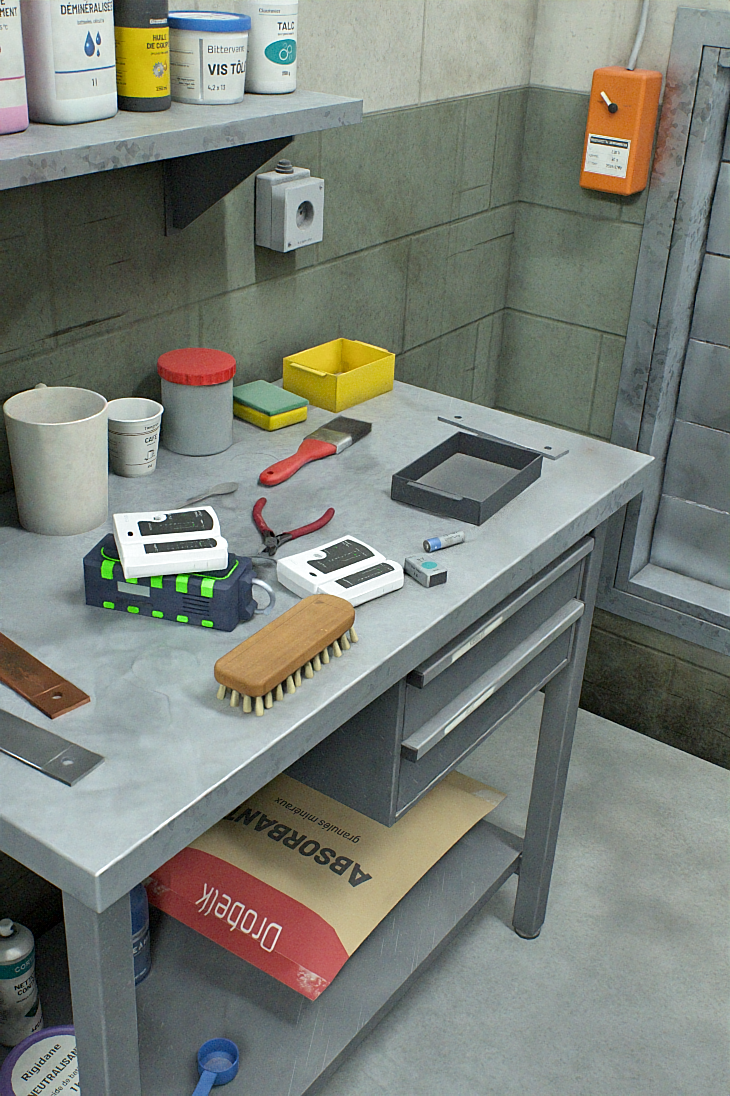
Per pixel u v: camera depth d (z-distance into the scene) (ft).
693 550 7.847
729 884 7.043
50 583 4.170
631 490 5.237
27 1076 4.529
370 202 6.155
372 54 5.795
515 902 6.545
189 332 5.356
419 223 6.582
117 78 4.138
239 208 5.369
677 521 7.845
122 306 4.977
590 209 7.131
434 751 4.768
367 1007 5.493
